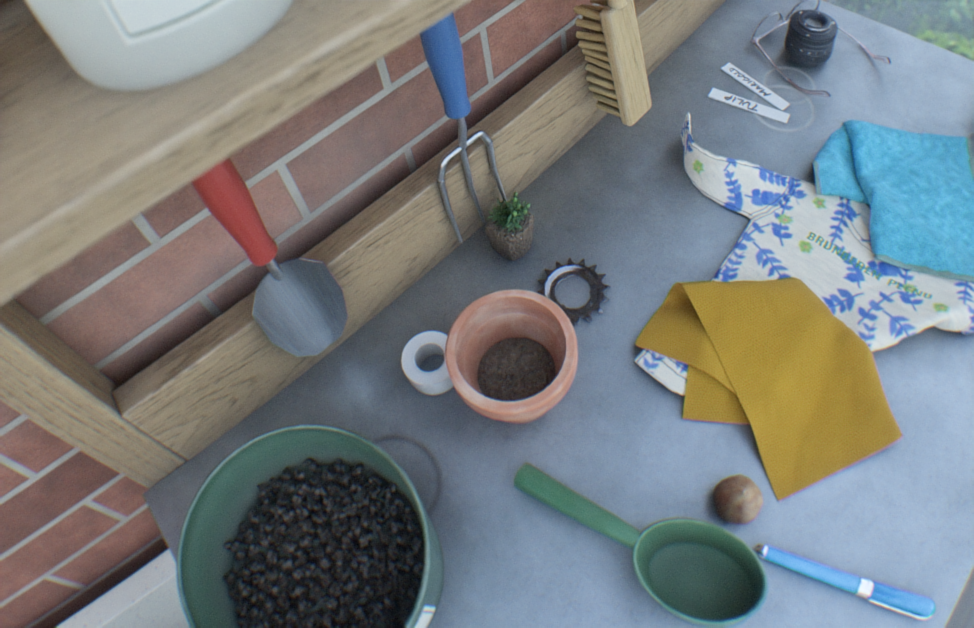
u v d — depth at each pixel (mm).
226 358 424
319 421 459
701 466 398
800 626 290
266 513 352
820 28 712
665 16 744
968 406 383
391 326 531
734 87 732
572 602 331
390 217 507
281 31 228
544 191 643
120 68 200
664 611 317
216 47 211
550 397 385
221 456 433
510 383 440
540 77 630
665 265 551
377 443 442
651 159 660
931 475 350
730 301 480
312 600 303
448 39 449
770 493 371
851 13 815
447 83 470
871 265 505
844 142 616
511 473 414
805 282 502
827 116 670
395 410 465
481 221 612
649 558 343
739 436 412
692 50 797
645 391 456
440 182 529
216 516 330
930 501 334
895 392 411
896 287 476
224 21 209
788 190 592
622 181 641
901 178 558
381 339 521
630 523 372
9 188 171
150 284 410
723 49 791
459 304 544
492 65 613
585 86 662
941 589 282
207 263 443
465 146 530
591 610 325
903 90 682
